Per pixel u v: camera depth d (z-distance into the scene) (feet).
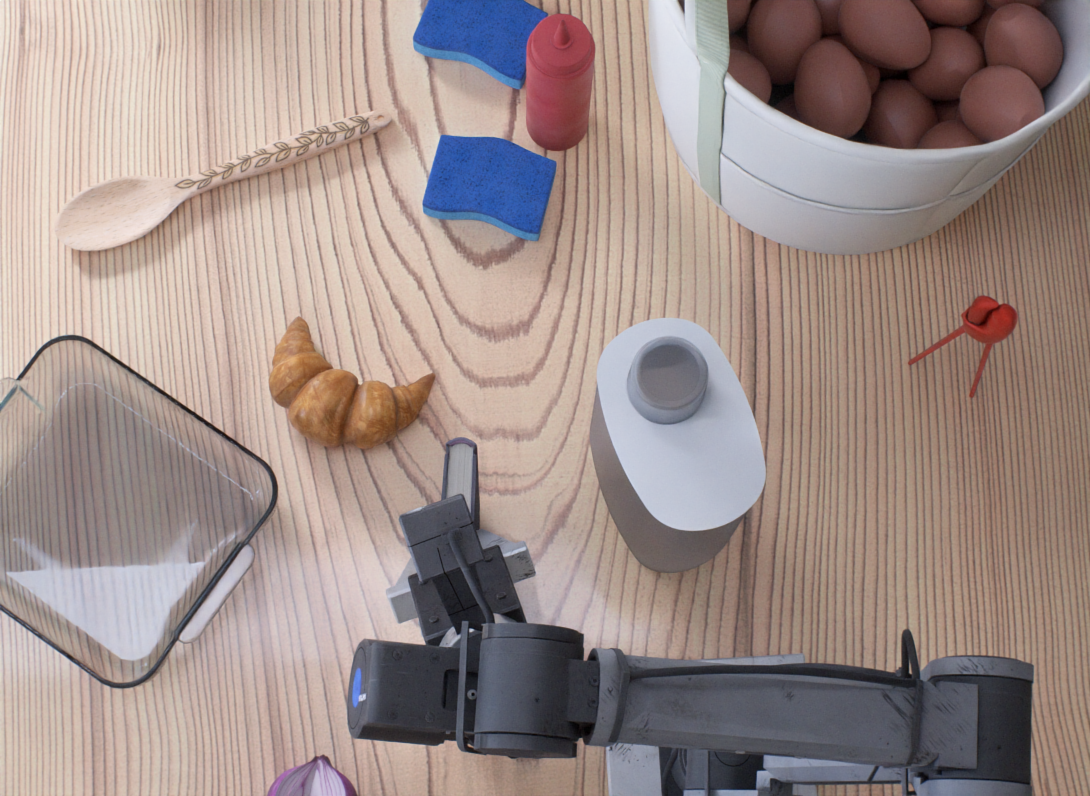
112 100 5.606
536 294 5.480
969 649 5.256
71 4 5.675
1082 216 5.551
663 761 5.124
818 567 5.305
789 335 5.459
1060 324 5.474
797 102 5.142
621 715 3.691
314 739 5.182
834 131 5.112
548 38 5.056
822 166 4.747
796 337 5.458
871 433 5.395
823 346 5.452
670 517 4.541
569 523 5.327
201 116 5.596
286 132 5.587
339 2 5.684
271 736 5.183
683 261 5.507
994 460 5.380
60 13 5.668
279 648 5.238
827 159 4.687
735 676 3.768
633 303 5.476
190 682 5.214
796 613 5.274
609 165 5.573
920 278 5.502
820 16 5.195
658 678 3.743
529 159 5.480
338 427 5.237
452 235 5.518
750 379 5.428
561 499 5.342
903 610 5.279
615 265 5.502
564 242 5.517
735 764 4.647
